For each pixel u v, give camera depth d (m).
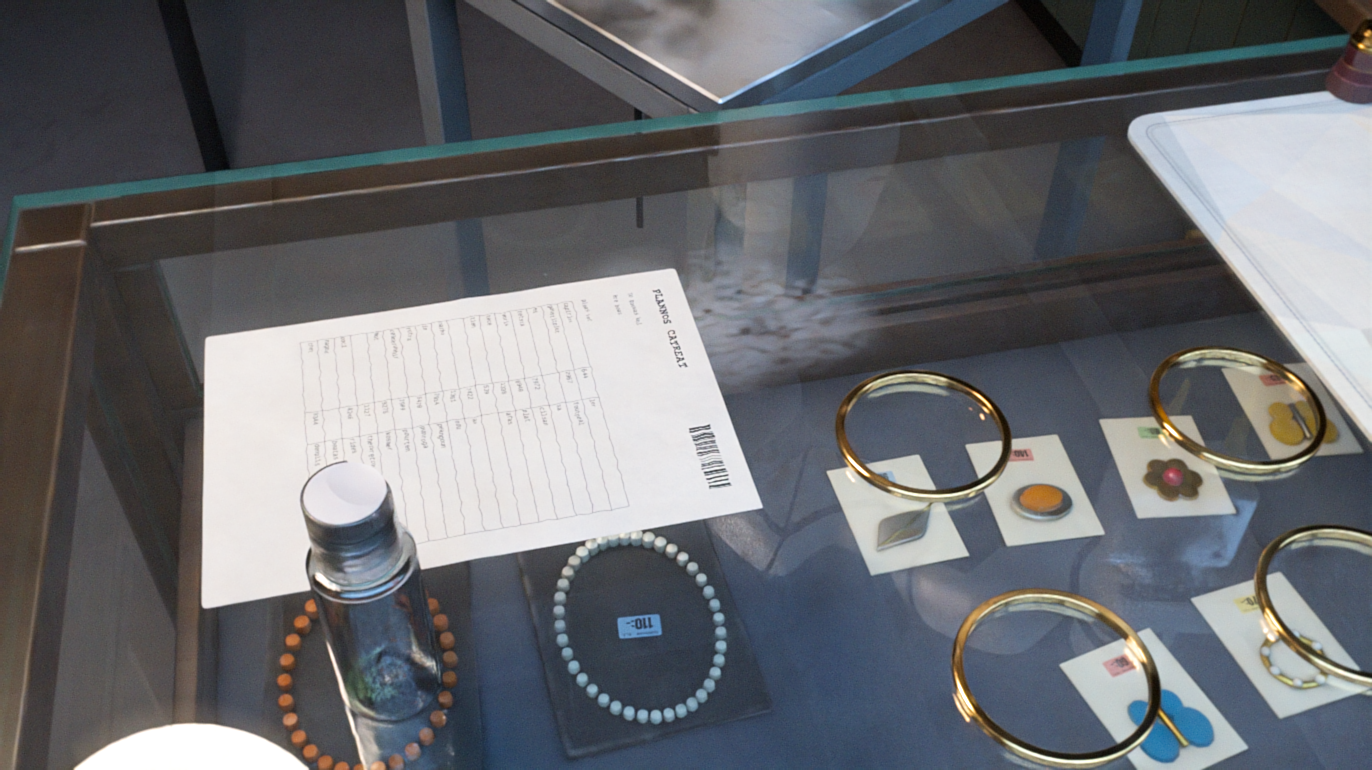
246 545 0.512
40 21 2.602
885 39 0.841
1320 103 0.731
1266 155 0.696
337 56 2.524
